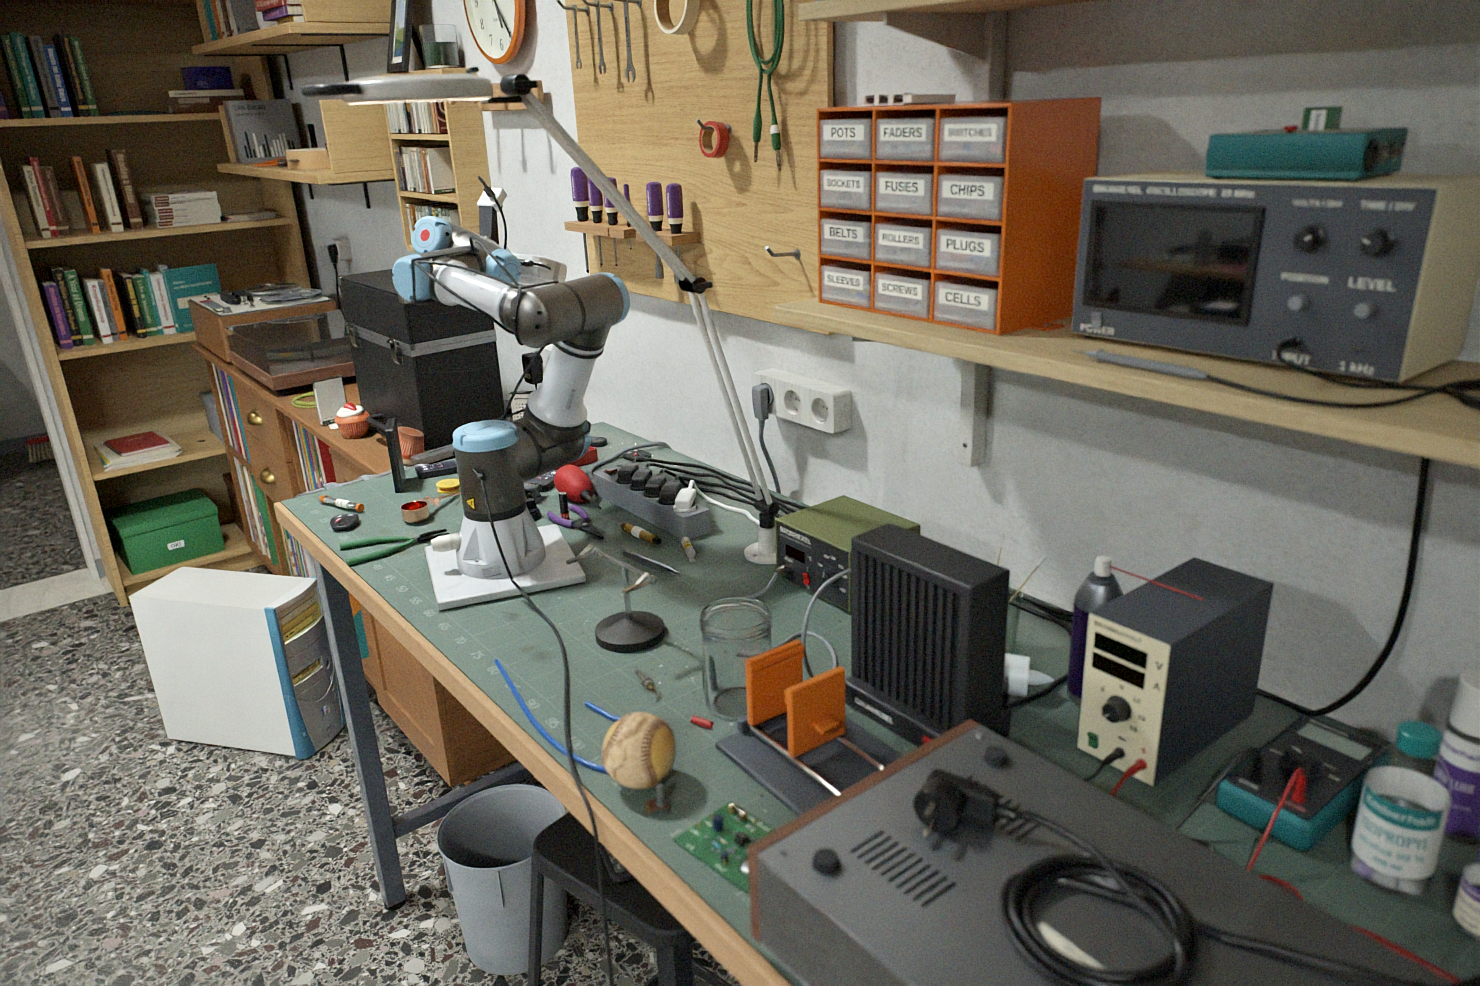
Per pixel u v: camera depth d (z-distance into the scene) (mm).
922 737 1065
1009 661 1147
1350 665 1091
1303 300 862
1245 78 1028
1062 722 1110
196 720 2683
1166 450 1195
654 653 1282
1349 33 948
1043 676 1145
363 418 2322
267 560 3472
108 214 3255
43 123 3042
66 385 3507
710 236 1732
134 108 3425
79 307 3273
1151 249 958
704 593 1430
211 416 3677
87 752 2711
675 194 1718
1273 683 1164
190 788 2546
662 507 1635
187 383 3731
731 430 1877
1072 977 653
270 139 3269
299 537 1734
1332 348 860
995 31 1210
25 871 2295
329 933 2079
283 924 2108
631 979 1937
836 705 1047
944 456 1474
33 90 3060
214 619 2538
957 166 1105
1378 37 932
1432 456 740
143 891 2217
